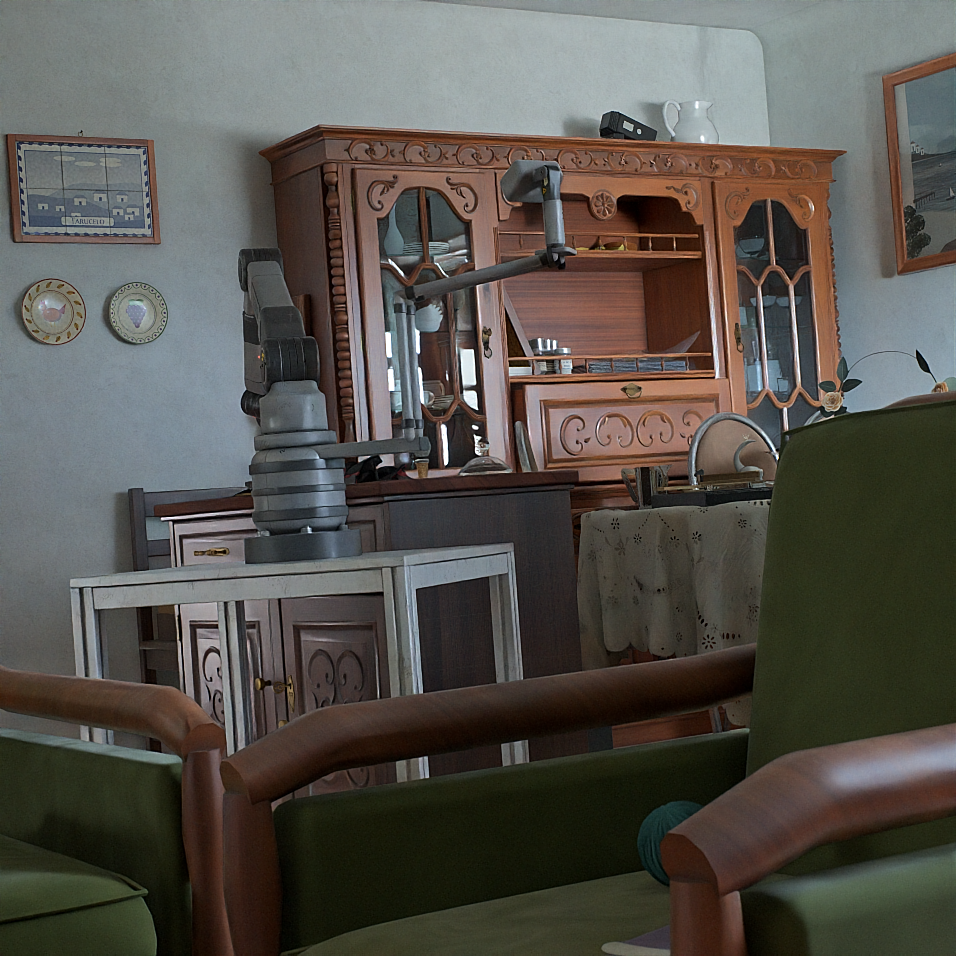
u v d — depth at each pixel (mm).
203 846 2036
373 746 1743
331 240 5956
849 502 1813
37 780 2397
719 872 1139
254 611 4204
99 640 3225
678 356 6625
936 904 1215
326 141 5940
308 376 3390
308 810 1704
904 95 6760
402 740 1758
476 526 3852
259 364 3784
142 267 6028
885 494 1774
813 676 1814
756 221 7302
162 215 6073
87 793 2253
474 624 3836
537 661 3917
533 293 6753
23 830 2451
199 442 6096
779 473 1931
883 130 6888
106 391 5944
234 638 3736
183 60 6140
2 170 5810
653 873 1669
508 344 6420
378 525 3773
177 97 6122
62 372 5873
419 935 1568
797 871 1801
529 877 1811
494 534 3876
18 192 5812
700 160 6700
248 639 4229
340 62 6437
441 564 3217
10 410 5782
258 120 6267
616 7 6891
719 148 6713
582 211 6882
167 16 6119
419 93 6592
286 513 3336
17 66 5852
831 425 1907
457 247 6418
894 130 6797
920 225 6728
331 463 3366
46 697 2381
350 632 3886
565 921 1570
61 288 5866
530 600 3916
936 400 1880
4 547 5749
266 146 6277
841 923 1173
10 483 5770
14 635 5750
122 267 5993
